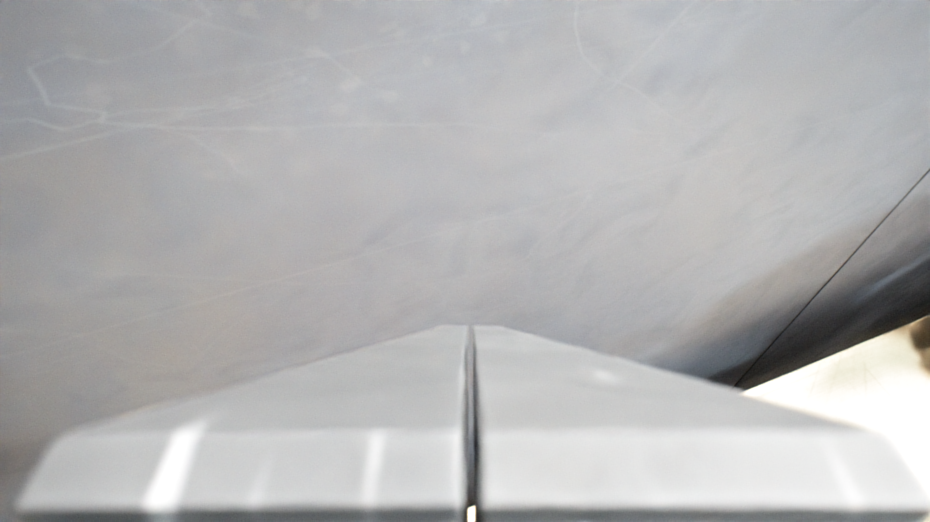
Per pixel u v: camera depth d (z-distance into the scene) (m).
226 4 0.122
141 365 0.194
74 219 0.145
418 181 0.182
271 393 0.055
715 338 0.403
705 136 0.224
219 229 0.165
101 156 0.136
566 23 0.160
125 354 0.187
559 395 0.053
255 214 0.166
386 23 0.139
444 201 0.193
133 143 0.137
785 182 0.276
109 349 0.183
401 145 0.168
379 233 0.192
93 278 0.161
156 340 0.188
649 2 0.166
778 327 0.441
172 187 0.149
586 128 0.194
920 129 0.290
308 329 0.215
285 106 0.145
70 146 0.132
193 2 0.120
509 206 0.208
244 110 0.141
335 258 0.193
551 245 0.238
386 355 0.082
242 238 0.171
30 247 0.146
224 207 0.160
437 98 0.161
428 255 0.211
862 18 0.209
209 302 0.185
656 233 0.264
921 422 0.399
